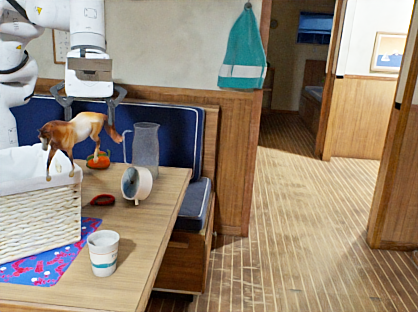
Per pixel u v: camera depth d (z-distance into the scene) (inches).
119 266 34.89
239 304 71.56
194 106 79.50
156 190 52.22
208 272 80.65
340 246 94.33
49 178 30.81
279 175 141.29
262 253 89.09
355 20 151.24
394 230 92.34
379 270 85.24
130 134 79.93
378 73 156.66
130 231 41.10
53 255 35.84
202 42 82.51
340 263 87.01
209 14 80.66
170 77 85.35
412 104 82.86
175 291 69.67
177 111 78.65
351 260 88.50
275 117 247.00
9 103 50.27
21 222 33.68
